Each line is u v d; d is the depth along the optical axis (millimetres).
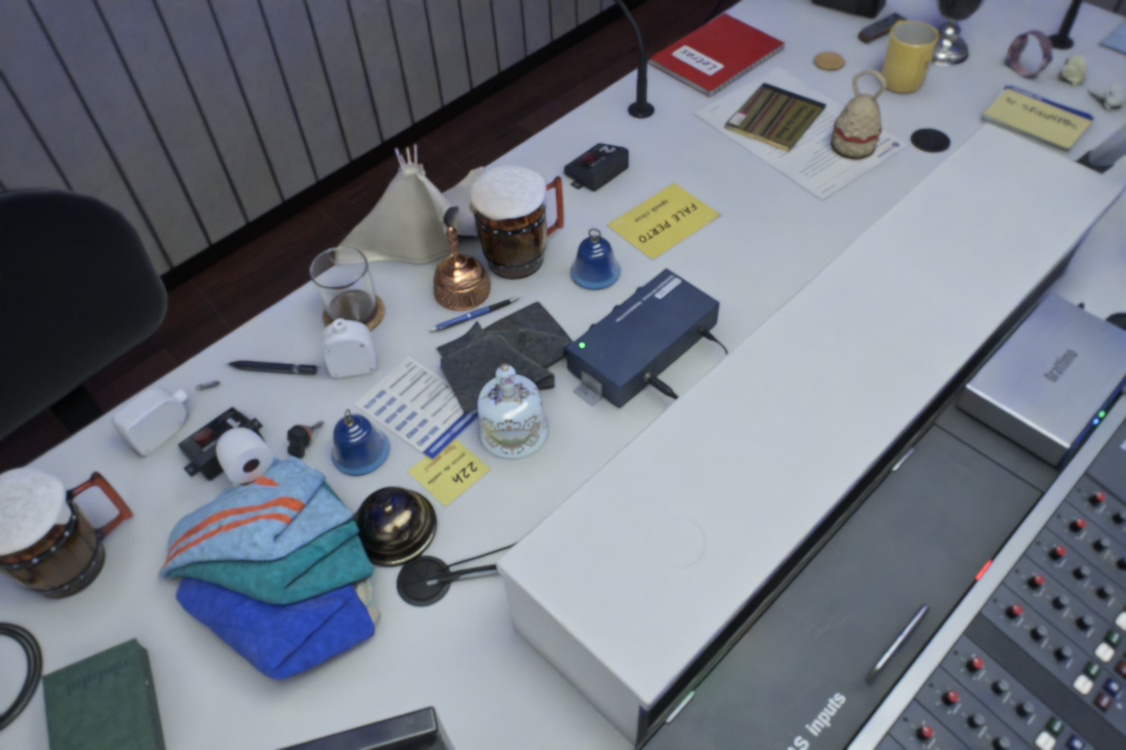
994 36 1716
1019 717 863
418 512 1092
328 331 1227
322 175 2602
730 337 1292
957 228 1175
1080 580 939
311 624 983
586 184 1490
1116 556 957
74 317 1451
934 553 969
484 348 1235
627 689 839
